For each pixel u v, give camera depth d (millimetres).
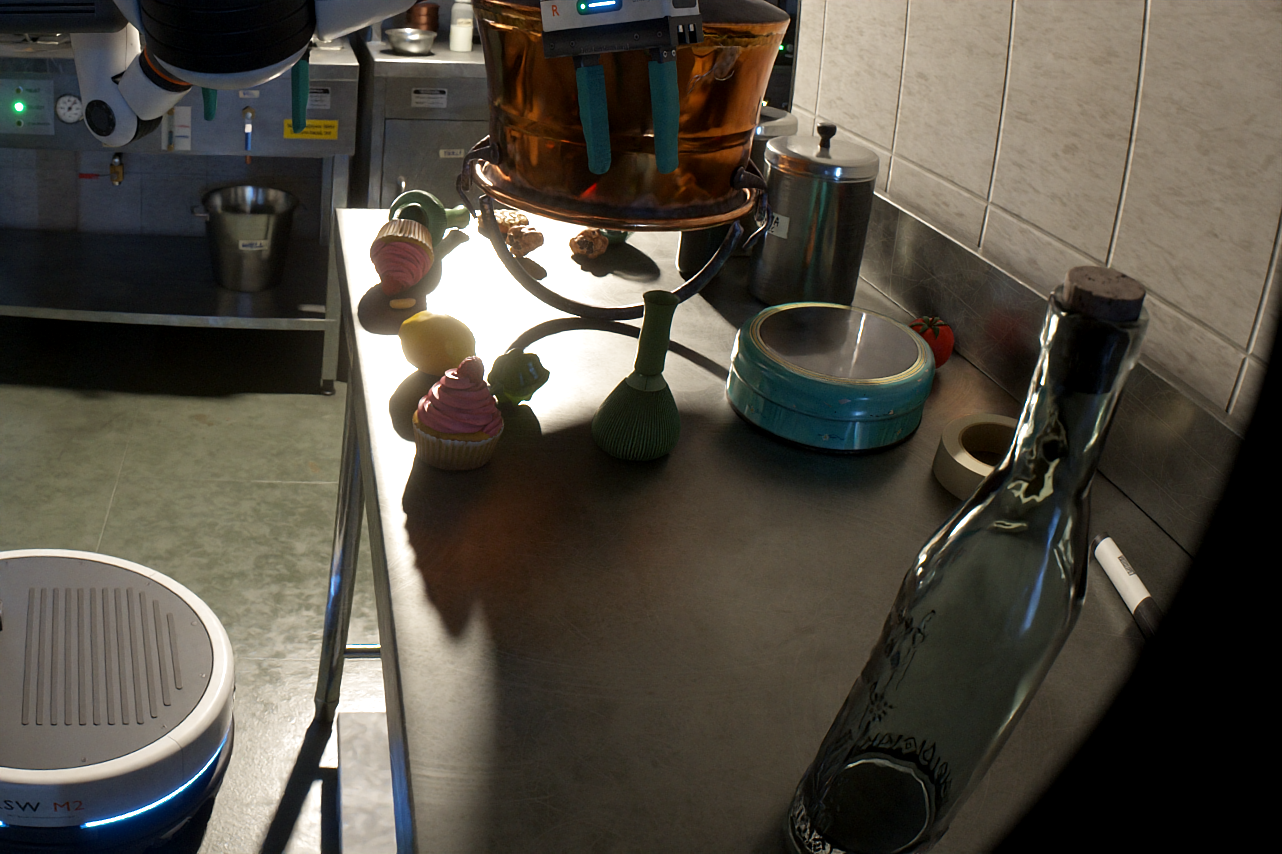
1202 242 418
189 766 1059
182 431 2344
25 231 3128
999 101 725
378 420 734
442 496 625
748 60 723
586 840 318
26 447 2246
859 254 853
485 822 341
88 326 2947
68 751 1023
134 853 1033
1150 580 338
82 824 984
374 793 1099
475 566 545
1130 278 224
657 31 614
